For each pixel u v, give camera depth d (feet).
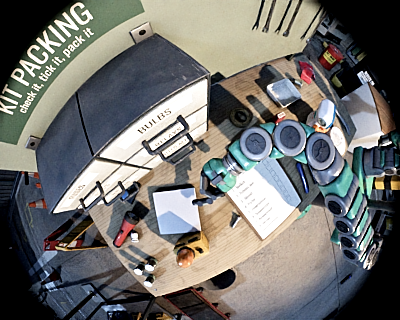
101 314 4.002
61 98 0.448
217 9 0.443
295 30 0.767
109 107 0.462
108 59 0.479
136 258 1.615
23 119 0.301
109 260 4.244
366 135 2.175
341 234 0.675
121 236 1.521
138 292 4.069
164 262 1.590
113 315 3.415
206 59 0.928
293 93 1.618
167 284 1.559
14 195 5.199
